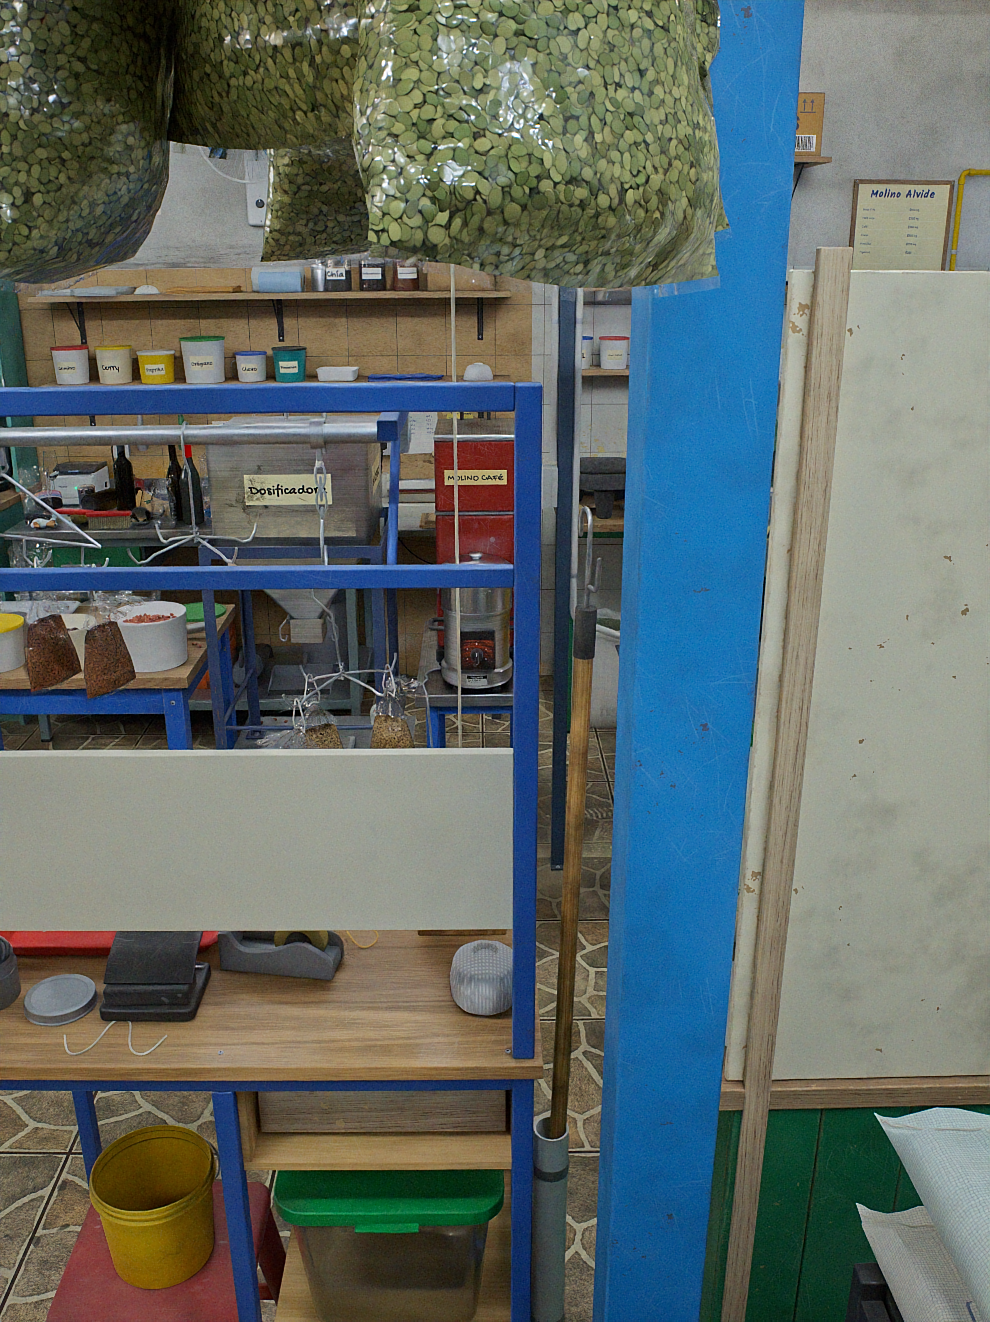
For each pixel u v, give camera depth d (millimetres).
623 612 988
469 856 1210
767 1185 1370
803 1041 1308
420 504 4631
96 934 1527
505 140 304
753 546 889
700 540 887
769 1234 1397
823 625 1139
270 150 580
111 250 458
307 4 367
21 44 381
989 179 4456
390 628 3184
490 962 1348
